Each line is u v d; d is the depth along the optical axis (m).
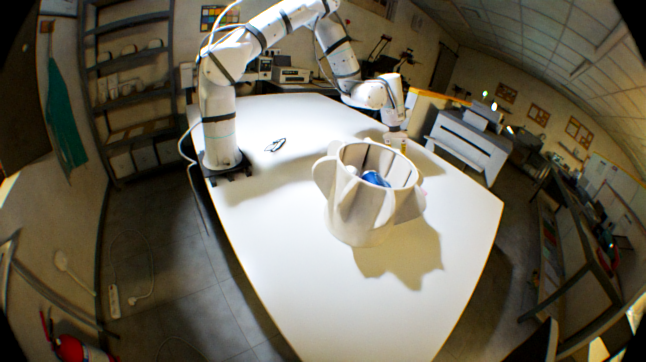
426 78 4.355
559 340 0.558
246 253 0.477
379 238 0.537
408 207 0.479
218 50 0.406
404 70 3.676
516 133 3.961
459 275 0.507
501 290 1.240
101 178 1.204
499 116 1.308
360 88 0.678
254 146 0.898
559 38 0.849
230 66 0.454
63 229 0.505
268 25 0.453
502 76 3.749
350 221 0.503
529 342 0.320
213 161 0.665
